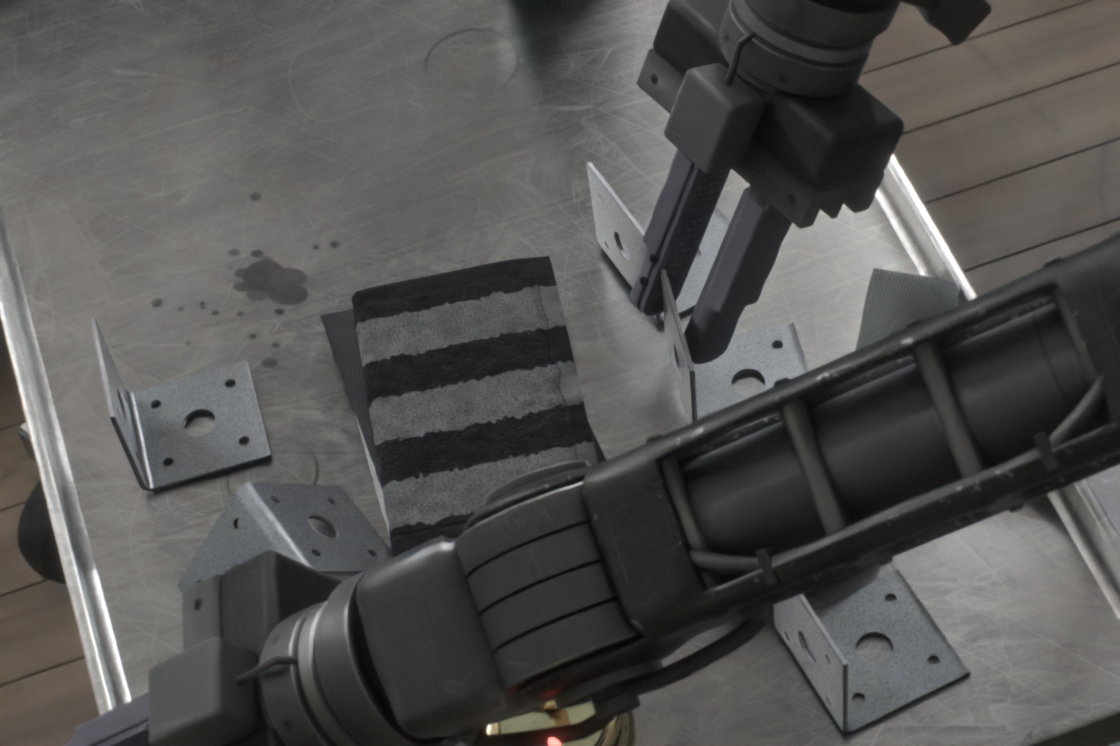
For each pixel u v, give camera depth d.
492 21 1.269
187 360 1.148
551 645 0.747
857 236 1.156
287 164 1.220
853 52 0.968
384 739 0.794
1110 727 0.973
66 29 1.296
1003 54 2.293
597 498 0.749
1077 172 2.194
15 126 1.255
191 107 1.251
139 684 1.041
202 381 1.134
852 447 0.725
